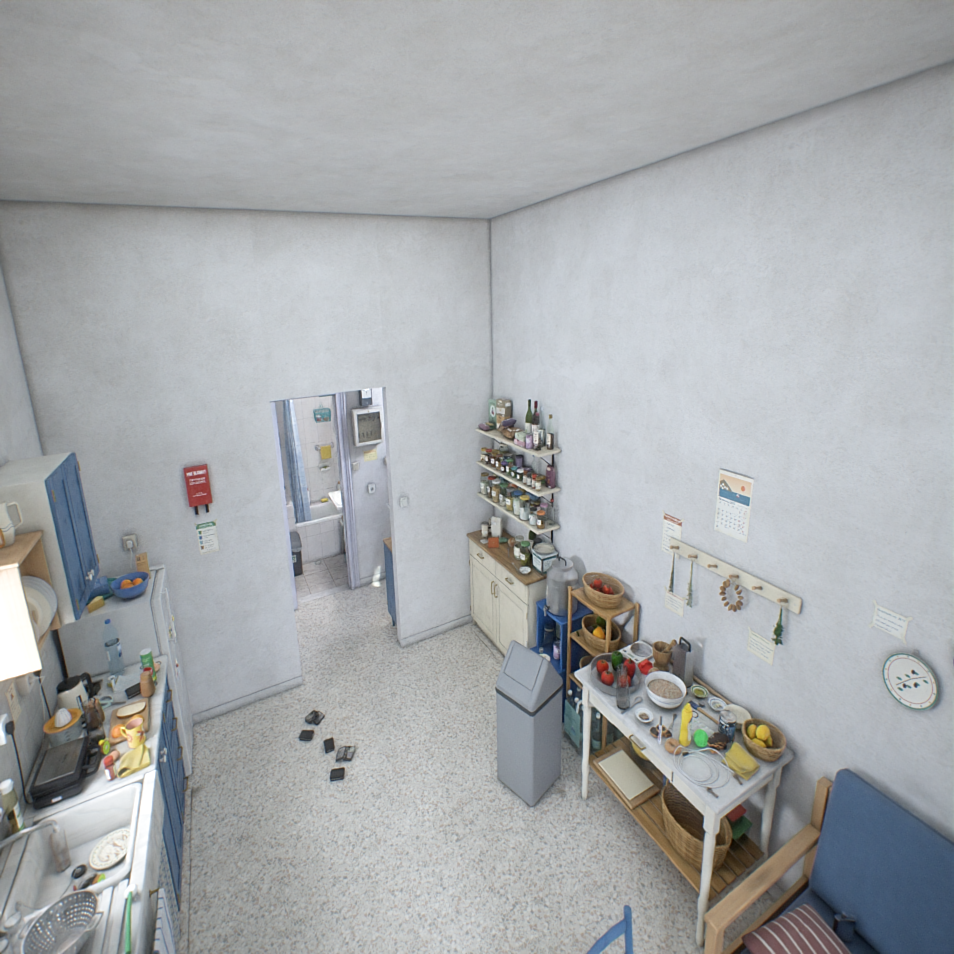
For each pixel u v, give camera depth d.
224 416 4.029
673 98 2.052
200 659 4.292
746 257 2.606
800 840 2.517
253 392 4.098
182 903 3.033
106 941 1.956
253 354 4.045
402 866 3.177
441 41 1.521
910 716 2.203
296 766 3.910
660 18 1.452
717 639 3.062
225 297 3.878
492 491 4.942
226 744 4.141
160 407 3.810
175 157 2.505
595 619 3.960
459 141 2.466
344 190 3.370
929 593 2.087
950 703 2.070
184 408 3.886
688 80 1.885
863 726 2.380
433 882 3.081
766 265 2.520
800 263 2.376
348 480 6.065
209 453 4.028
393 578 5.222
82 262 3.435
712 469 2.946
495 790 3.642
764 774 2.586
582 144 2.609
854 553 2.323
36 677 2.796
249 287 3.943
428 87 1.838
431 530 5.134
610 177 3.361
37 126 2.028
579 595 3.797
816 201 2.283
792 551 2.581
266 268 3.974
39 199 3.220
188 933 2.883
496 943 2.773
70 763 2.562
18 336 3.350
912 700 2.179
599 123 2.305
